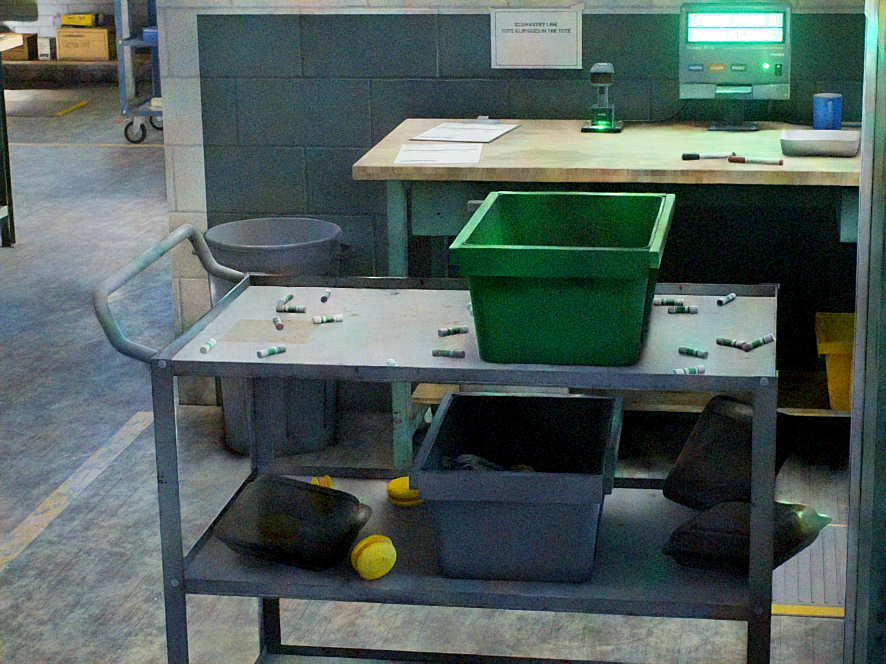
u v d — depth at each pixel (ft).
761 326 11.194
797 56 18.361
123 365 21.773
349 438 19.143
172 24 19.270
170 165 19.649
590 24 18.601
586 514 10.664
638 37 18.558
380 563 10.882
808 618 14.785
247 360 10.718
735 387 10.021
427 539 11.518
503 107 18.943
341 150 19.319
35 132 37.303
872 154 10.681
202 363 10.467
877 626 9.836
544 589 10.761
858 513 11.239
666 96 18.658
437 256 19.090
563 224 11.629
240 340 11.117
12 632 14.815
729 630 14.601
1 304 24.532
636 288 10.284
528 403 11.967
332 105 19.216
